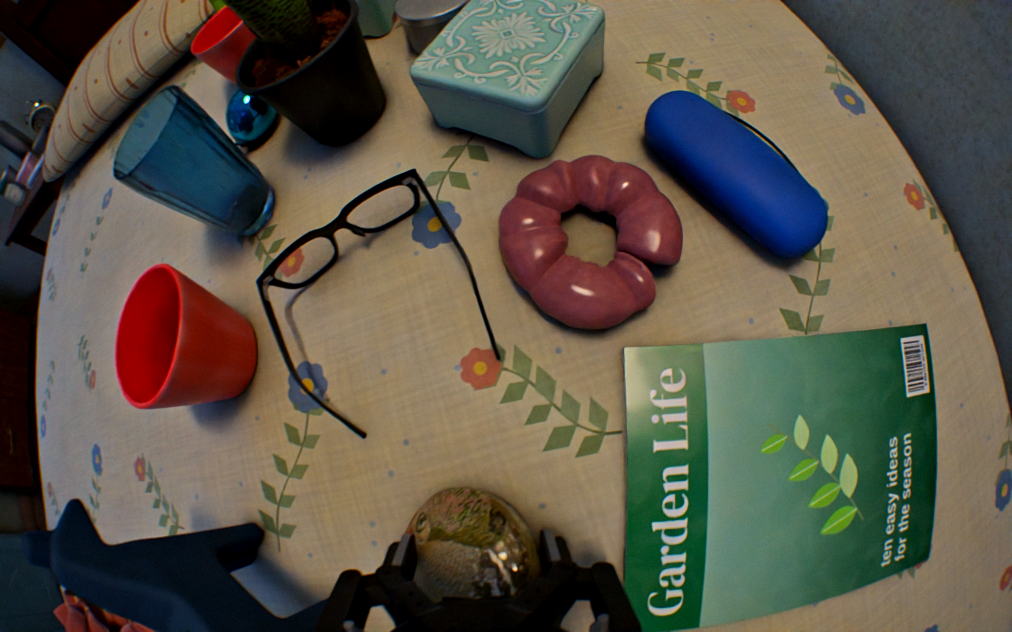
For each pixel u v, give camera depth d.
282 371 0.295
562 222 0.293
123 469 0.306
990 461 0.172
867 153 0.269
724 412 0.234
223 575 0.180
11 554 0.521
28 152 0.560
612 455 0.245
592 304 0.241
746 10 0.331
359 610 0.160
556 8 0.271
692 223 0.278
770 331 0.248
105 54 0.402
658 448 0.236
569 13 0.267
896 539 0.179
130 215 0.414
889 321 0.231
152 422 0.312
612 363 0.261
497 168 0.315
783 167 0.235
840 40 0.346
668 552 0.215
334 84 0.275
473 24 0.280
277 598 0.244
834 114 0.284
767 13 0.328
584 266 0.250
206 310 0.242
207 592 0.156
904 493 0.188
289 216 0.339
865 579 0.176
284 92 0.256
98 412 0.341
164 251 0.370
